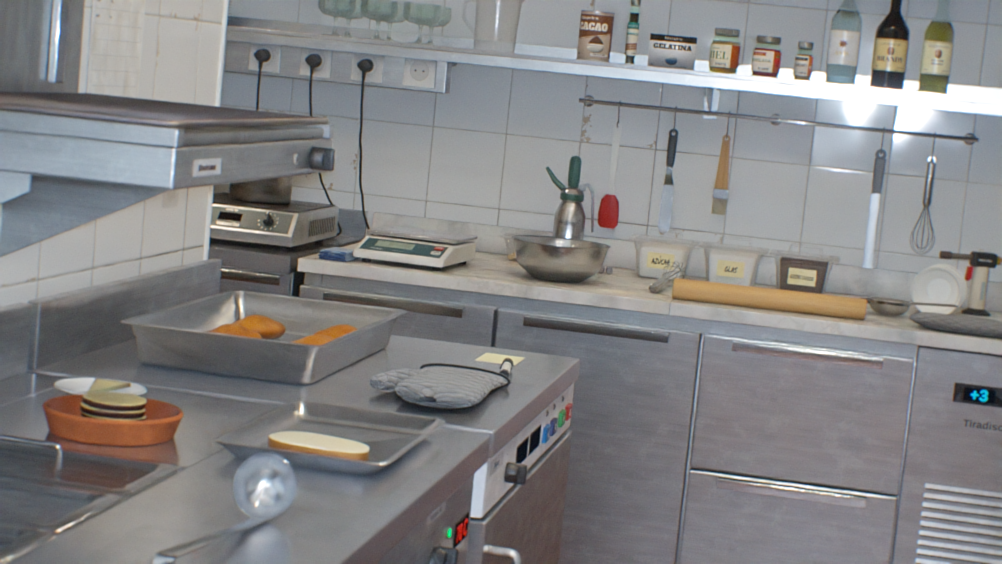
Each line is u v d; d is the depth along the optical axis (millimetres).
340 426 2578
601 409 4530
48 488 2066
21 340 2723
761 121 5077
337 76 5027
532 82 5185
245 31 5013
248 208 4784
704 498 4502
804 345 4434
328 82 5294
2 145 2059
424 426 2583
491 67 5203
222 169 2173
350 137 5296
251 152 2268
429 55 4925
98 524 1946
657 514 4527
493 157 5224
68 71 2628
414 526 2213
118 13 3023
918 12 4976
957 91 4970
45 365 2815
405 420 2591
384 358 3206
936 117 4990
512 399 2928
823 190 5062
